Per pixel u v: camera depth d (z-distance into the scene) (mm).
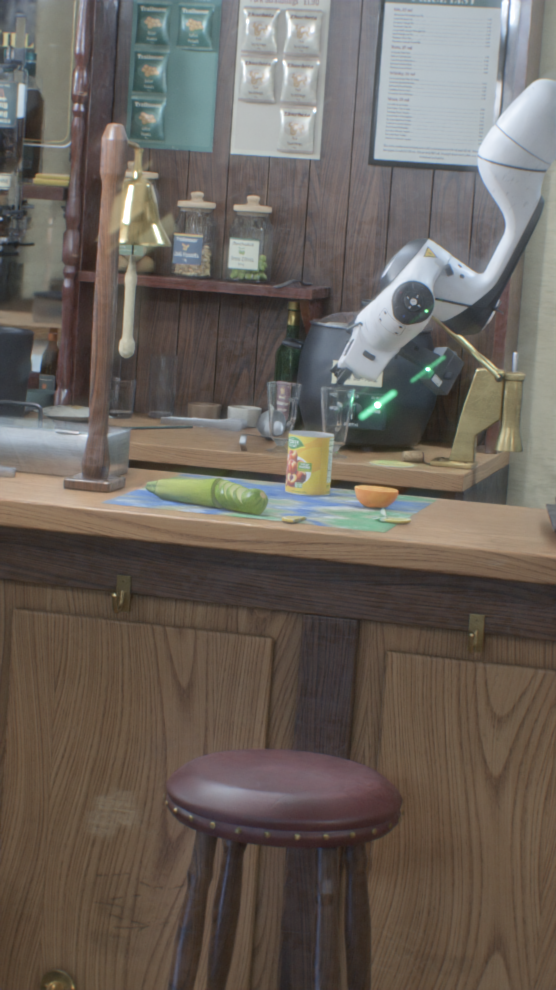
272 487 4321
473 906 3942
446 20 5760
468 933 3949
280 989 4033
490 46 5741
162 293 6017
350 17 5830
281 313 5948
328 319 5582
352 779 3591
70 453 4276
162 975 4087
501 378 5343
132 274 4240
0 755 4131
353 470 5342
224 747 4017
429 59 5780
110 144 4076
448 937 3958
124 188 4207
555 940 3914
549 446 5836
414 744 3938
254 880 4030
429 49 5777
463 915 3948
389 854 3967
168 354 6030
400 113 5810
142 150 4216
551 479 5844
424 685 3923
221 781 3531
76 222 5848
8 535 4066
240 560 3972
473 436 5382
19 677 4093
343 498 4237
